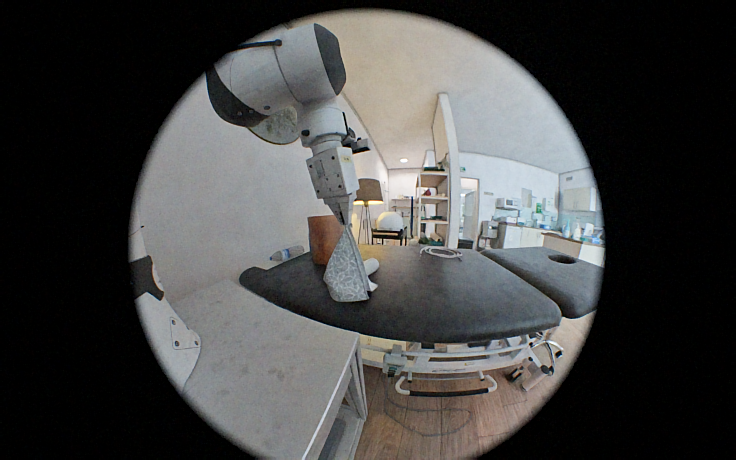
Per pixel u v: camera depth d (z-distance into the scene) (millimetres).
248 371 72
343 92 1091
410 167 4271
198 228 296
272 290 328
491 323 173
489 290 254
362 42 381
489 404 227
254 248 595
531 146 1096
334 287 279
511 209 2150
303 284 348
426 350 421
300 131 154
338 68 68
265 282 355
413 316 232
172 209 176
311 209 1054
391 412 343
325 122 143
